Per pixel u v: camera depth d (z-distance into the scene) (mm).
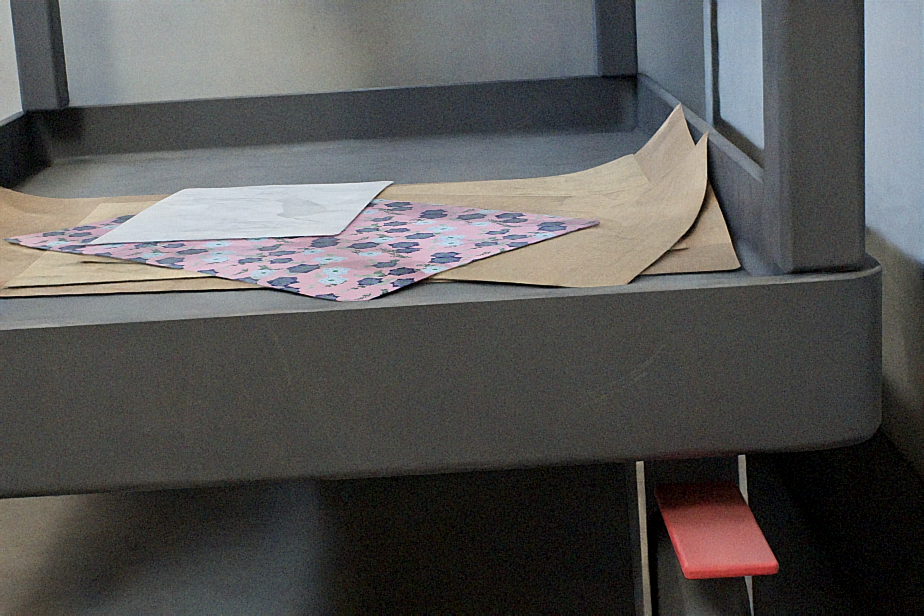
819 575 851
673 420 542
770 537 905
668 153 908
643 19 1209
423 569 890
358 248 798
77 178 1104
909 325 704
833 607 812
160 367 535
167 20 1204
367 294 715
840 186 529
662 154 918
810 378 539
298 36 1208
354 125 1171
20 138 1132
